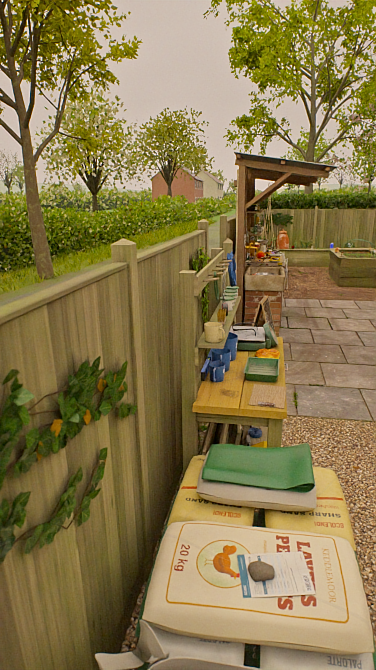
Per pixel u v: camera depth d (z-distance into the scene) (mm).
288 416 3529
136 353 1640
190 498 1762
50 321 1025
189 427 2131
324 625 1118
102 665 811
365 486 2639
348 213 11668
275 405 2023
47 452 979
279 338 3026
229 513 1669
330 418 3490
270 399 2086
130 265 1530
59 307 1055
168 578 1264
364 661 1133
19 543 921
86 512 1198
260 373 2406
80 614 1252
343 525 1590
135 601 1870
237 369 2476
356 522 2342
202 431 3330
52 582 1081
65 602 1165
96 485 1283
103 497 1415
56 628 1116
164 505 2353
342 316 6539
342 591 1197
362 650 1098
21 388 841
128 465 1651
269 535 1397
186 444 2166
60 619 1132
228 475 1685
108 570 1470
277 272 5726
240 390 2200
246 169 5060
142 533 1897
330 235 11940
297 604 1170
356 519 2360
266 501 1638
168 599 1206
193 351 2000
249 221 6234
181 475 2794
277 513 1659
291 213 11957
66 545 1146
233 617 1149
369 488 2616
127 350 1598
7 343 855
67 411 1061
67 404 1070
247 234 5734
